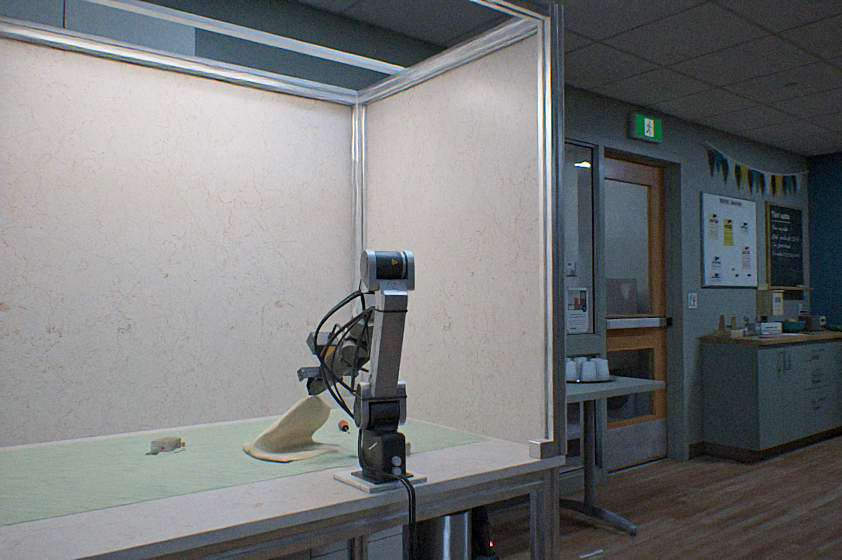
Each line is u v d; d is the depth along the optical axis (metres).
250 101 2.006
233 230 1.964
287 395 2.054
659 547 3.167
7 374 1.615
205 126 1.921
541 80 1.542
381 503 1.218
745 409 4.789
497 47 1.702
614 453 4.549
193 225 1.894
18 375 1.629
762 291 5.582
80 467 1.409
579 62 3.768
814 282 6.245
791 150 6.041
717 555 3.067
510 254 1.669
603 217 4.329
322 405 1.605
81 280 1.718
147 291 1.814
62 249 1.693
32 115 1.660
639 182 4.809
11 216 1.628
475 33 3.351
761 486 4.183
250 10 2.857
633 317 4.706
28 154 1.653
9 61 1.634
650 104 4.586
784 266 5.928
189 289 1.883
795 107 4.671
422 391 1.947
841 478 4.363
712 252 5.162
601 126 4.359
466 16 3.148
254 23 2.867
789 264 5.991
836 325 5.843
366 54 3.224
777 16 3.157
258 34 1.733
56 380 1.678
